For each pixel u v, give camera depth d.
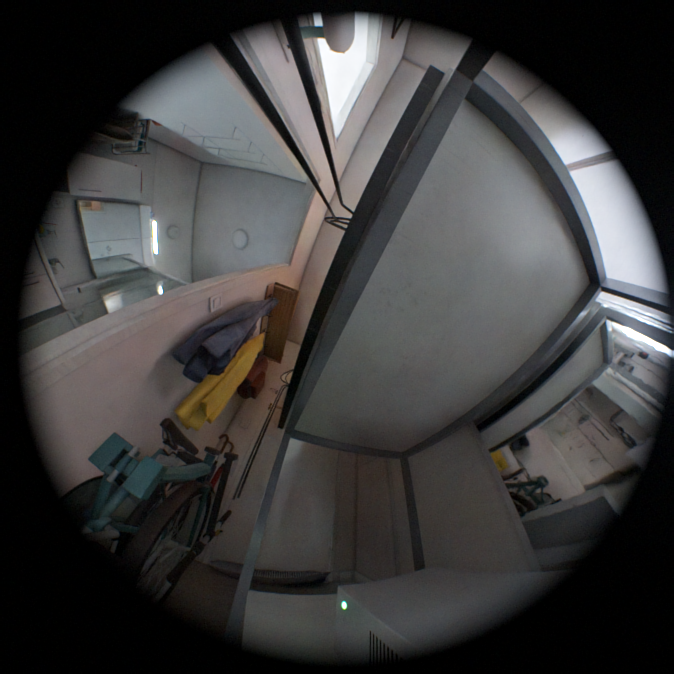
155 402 0.363
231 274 0.717
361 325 0.360
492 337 0.349
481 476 0.439
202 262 1.853
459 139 0.136
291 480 1.034
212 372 0.569
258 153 0.602
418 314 0.335
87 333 0.139
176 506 0.216
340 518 0.897
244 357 0.917
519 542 0.179
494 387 0.463
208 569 0.306
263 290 1.051
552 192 0.133
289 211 1.531
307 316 2.307
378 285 0.307
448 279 0.285
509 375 0.427
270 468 1.044
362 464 1.291
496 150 0.130
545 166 0.104
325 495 1.027
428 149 0.140
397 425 0.605
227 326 0.660
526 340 0.343
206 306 0.540
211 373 0.565
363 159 1.175
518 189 0.158
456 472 0.553
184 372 0.449
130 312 0.243
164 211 1.032
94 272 0.569
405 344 0.380
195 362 0.480
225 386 0.726
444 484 0.570
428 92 0.090
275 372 1.925
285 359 2.190
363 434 0.662
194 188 1.214
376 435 0.664
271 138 0.437
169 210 1.084
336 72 0.571
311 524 0.798
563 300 0.255
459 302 0.309
